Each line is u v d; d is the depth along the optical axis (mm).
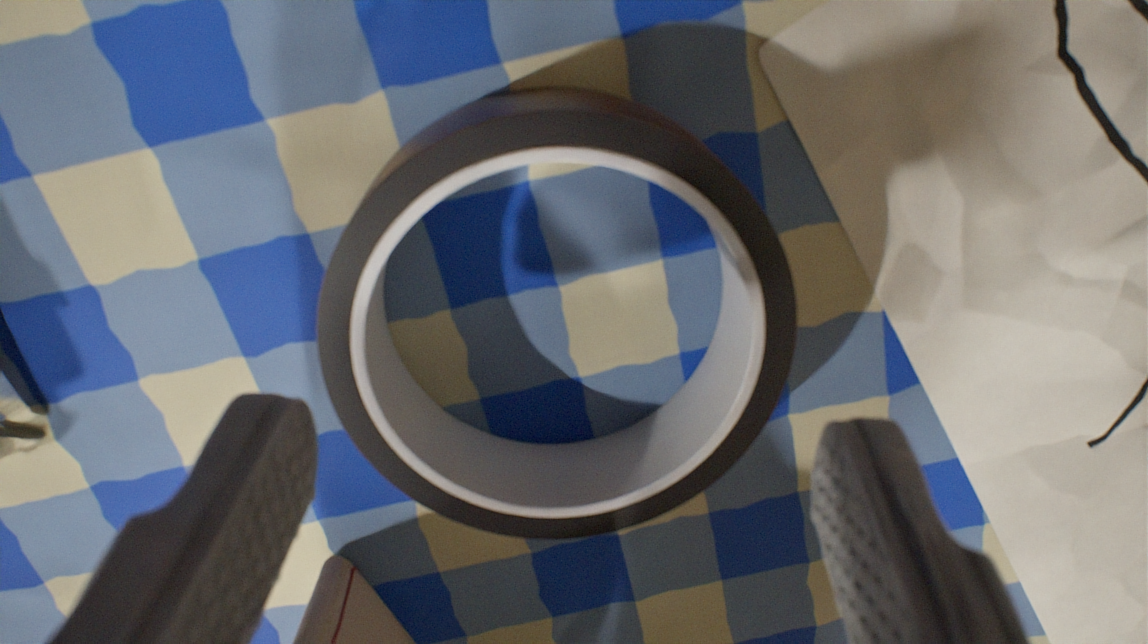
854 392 194
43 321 172
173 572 97
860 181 171
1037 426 202
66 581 202
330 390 156
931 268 181
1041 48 161
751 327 156
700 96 161
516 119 136
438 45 154
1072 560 222
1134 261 184
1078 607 230
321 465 193
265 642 215
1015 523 215
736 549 213
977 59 161
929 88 163
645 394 190
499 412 190
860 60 160
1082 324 190
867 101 164
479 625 218
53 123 155
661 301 180
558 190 168
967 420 199
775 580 219
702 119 163
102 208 163
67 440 185
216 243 167
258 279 171
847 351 189
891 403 196
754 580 218
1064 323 189
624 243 174
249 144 159
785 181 170
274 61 153
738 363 165
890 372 193
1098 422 203
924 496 111
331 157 161
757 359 159
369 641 191
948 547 102
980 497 210
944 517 213
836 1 155
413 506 200
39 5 146
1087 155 172
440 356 182
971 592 96
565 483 179
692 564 214
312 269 171
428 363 183
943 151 169
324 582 192
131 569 96
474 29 153
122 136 157
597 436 195
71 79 152
